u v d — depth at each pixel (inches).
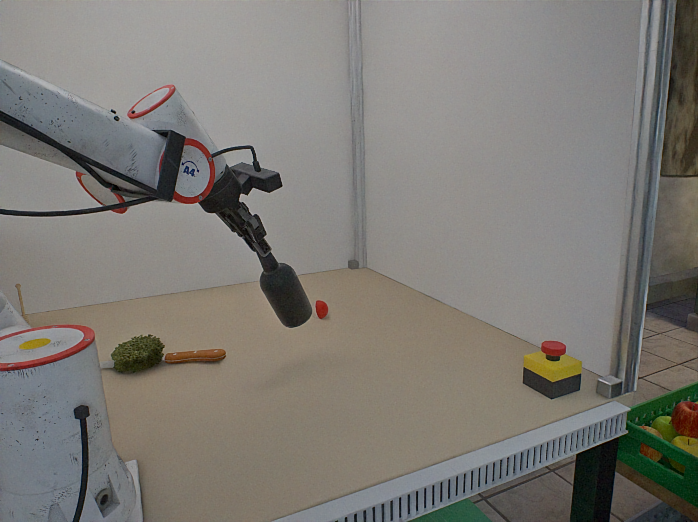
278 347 42.27
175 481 25.62
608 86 32.09
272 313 50.79
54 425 19.40
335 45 61.39
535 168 38.63
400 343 42.32
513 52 39.16
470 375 36.20
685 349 106.88
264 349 41.94
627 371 32.33
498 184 42.62
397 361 38.89
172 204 56.90
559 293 37.99
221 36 55.64
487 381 35.22
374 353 40.49
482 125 43.52
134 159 21.76
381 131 59.80
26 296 52.38
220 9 55.05
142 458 27.60
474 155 44.99
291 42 59.05
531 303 40.80
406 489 24.72
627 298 31.45
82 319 50.63
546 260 38.77
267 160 60.58
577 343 36.98
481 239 45.55
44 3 48.15
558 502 63.50
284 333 45.35
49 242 52.35
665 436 44.47
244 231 33.29
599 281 34.58
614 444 33.98
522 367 37.17
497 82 41.19
